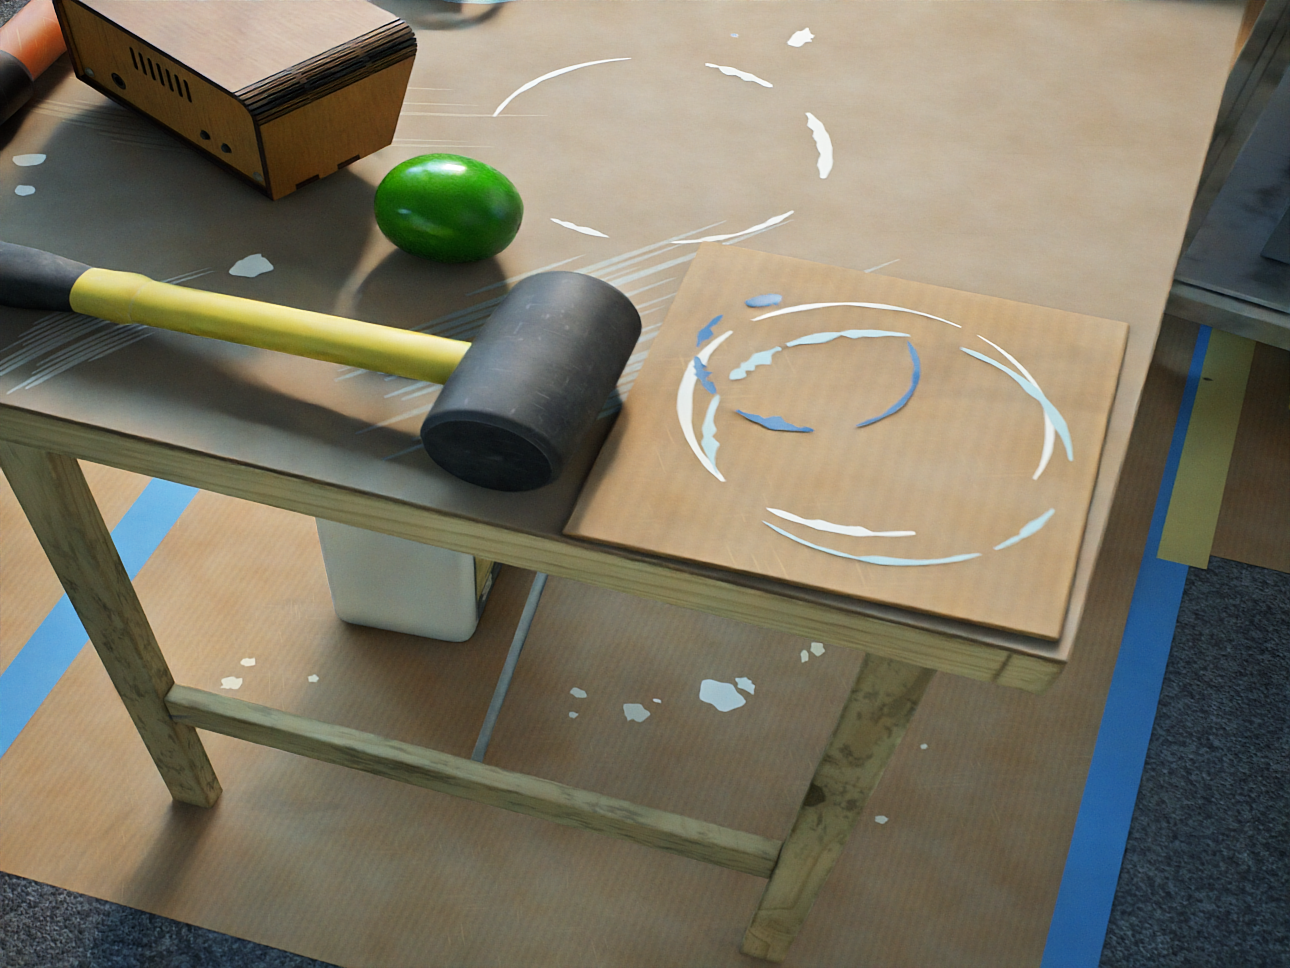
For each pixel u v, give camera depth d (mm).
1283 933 1384
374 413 697
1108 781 1466
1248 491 1688
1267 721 1515
